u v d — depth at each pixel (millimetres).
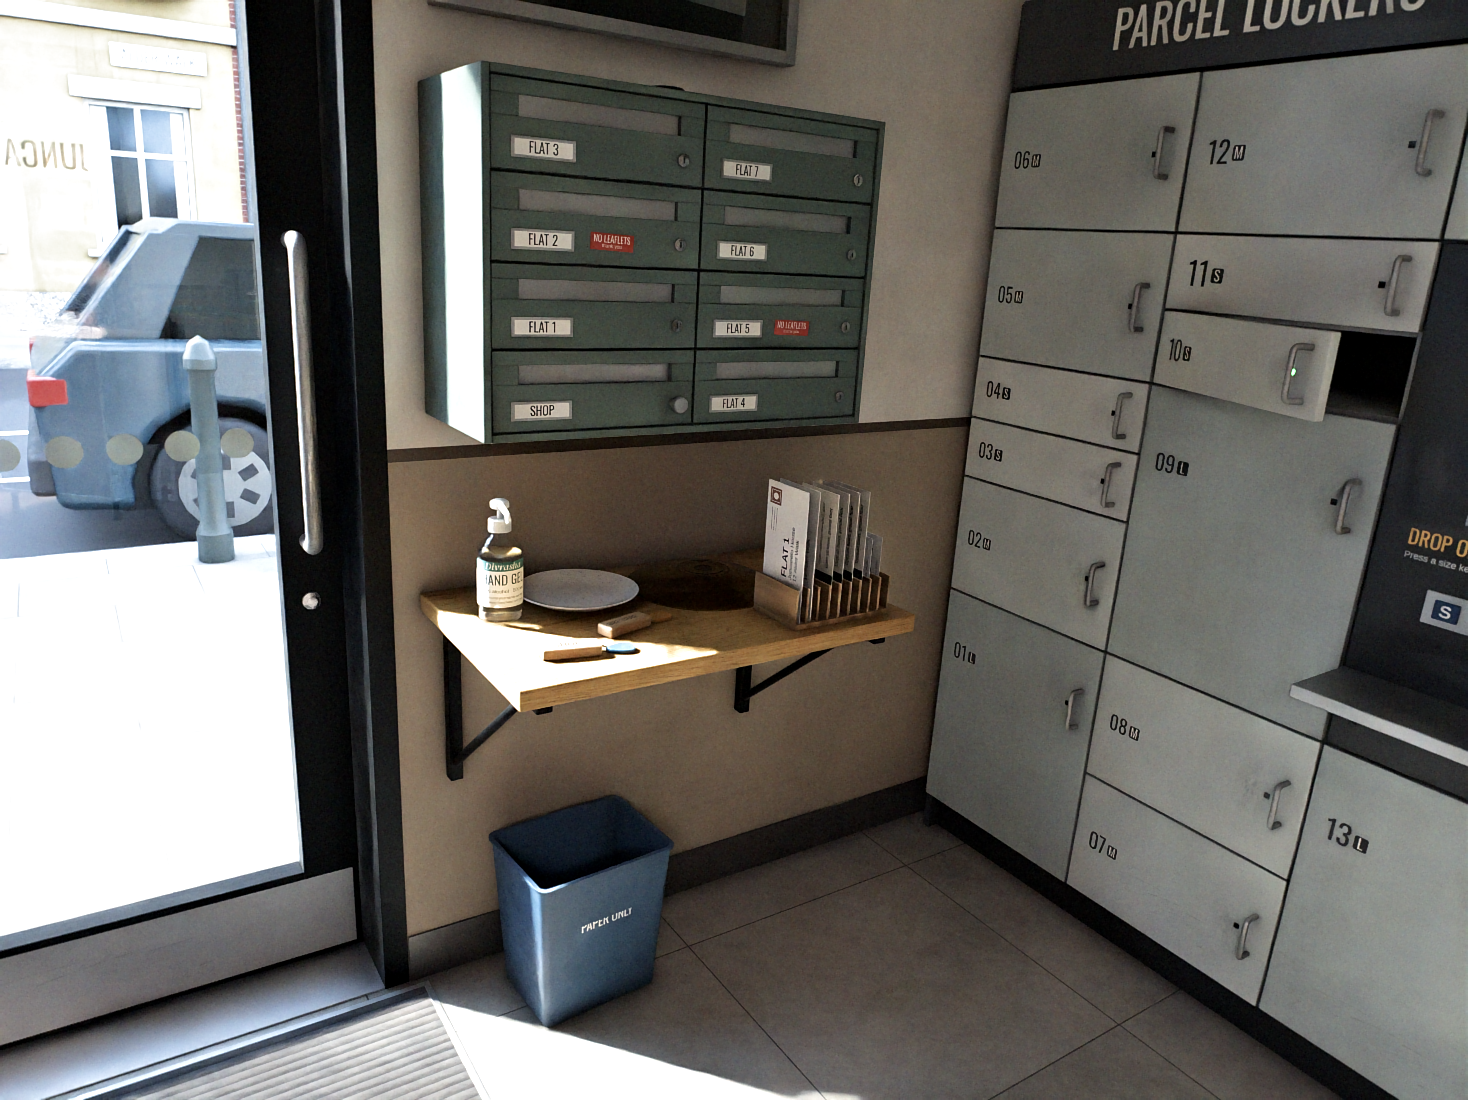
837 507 1667
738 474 2053
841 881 2337
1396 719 1466
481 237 1376
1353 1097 1768
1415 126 1486
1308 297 1643
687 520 2014
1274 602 1746
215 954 1867
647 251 1517
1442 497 1517
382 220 1557
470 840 1935
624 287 1524
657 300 1560
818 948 2105
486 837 1953
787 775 2356
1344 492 1595
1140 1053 1868
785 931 2153
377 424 1633
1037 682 2207
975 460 2290
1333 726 1689
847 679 2381
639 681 1496
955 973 2054
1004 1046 1867
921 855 2457
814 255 1684
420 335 1635
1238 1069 1841
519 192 1400
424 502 1712
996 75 2147
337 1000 1874
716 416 1662
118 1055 1716
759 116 1560
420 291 1617
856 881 2340
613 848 2061
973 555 2326
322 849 1930
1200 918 1932
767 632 1660
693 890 2272
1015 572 2226
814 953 2090
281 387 1676
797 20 1819
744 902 2241
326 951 1991
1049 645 2168
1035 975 2061
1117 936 2161
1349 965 1703
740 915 2196
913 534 2374
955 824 2541
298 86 1574
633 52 1703
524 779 1965
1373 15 1519
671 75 1751
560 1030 1844
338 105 1511
